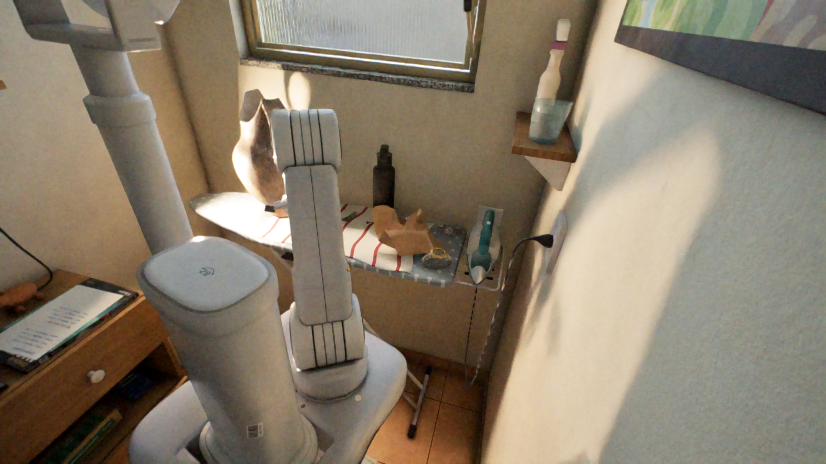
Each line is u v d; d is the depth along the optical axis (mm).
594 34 826
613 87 581
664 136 362
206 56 1222
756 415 188
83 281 975
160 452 530
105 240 1158
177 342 380
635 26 467
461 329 1581
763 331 194
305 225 517
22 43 872
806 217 182
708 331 238
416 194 1285
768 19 212
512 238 1275
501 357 1338
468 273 1070
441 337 1643
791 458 165
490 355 1619
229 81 1248
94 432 963
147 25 330
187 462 520
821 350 161
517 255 1306
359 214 1279
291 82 1190
